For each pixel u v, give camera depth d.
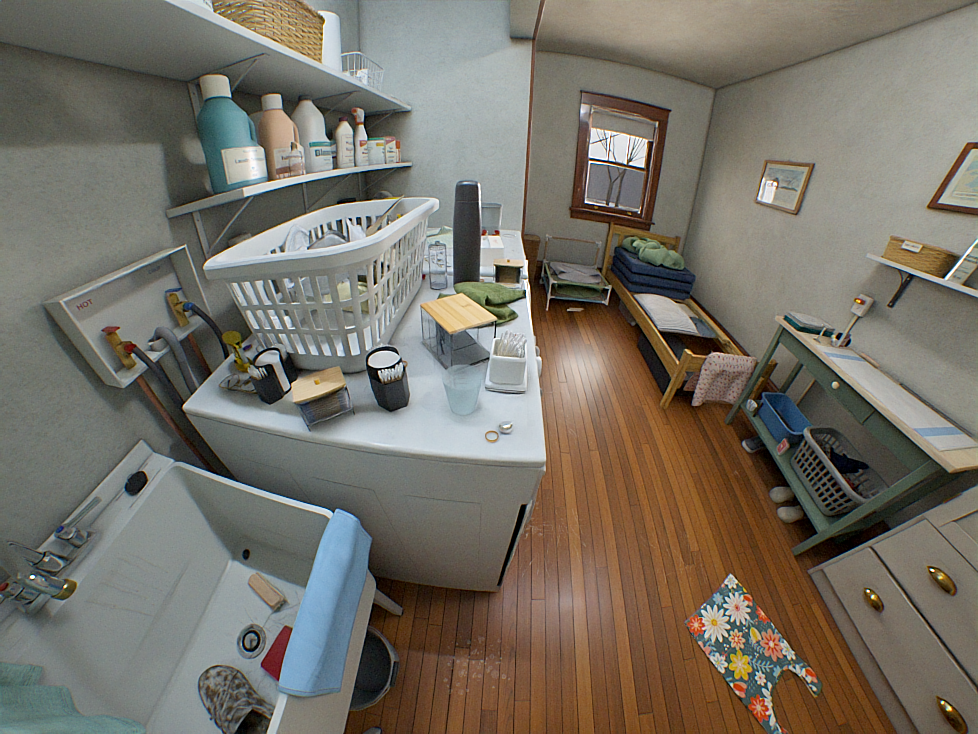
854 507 0.821
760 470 1.410
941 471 0.490
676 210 2.782
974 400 0.506
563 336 2.578
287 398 0.504
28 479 0.227
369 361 0.481
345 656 0.337
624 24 1.273
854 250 1.004
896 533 0.559
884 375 0.829
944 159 0.528
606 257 3.168
